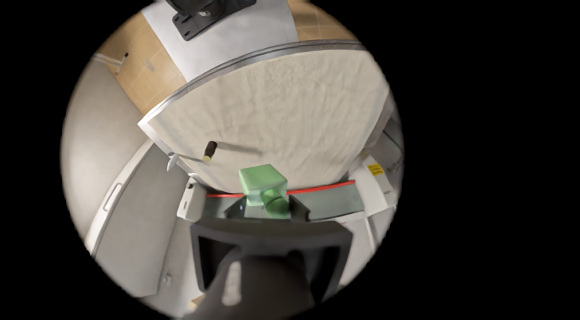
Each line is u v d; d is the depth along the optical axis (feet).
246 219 0.238
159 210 2.412
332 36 1.035
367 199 0.661
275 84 0.494
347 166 0.876
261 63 0.423
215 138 0.890
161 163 2.812
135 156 2.799
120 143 2.820
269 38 0.461
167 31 0.426
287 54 0.360
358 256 0.691
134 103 3.312
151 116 0.771
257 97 0.576
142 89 2.844
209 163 1.195
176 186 3.203
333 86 0.400
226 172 1.293
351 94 0.380
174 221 2.769
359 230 0.974
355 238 0.936
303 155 0.882
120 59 1.778
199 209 1.618
